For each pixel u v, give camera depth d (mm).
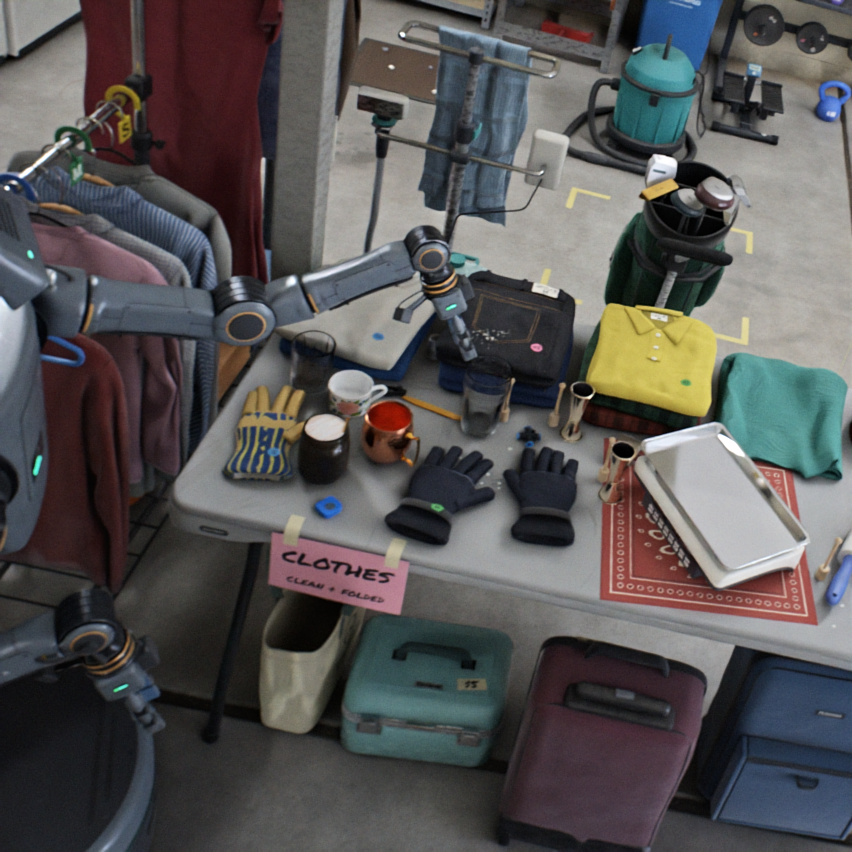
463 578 1883
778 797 2261
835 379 2462
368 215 3911
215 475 1904
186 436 2327
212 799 2168
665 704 1989
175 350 2110
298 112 2222
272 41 2268
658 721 1990
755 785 2238
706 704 2624
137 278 2015
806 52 5681
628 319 2380
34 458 1444
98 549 2100
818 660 1939
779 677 2123
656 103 4566
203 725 2283
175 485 1867
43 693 1999
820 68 5932
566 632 2691
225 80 2321
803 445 2315
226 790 2188
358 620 2440
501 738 2423
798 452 2298
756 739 2216
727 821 2314
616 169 4630
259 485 1910
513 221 4112
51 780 1882
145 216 2152
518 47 2671
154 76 2348
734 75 5284
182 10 2256
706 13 5484
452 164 2853
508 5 5531
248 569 2093
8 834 1799
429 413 2156
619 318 2373
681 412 2208
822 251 4501
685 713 2031
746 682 2173
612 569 1953
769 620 1948
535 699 2004
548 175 2819
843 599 2031
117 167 2185
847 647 1942
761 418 2369
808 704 2159
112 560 2106
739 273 4209
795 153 5183
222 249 2262
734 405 2327
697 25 5525
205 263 2201
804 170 5061
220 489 1883
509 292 2353
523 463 2079
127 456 2005
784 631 1936
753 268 4263
